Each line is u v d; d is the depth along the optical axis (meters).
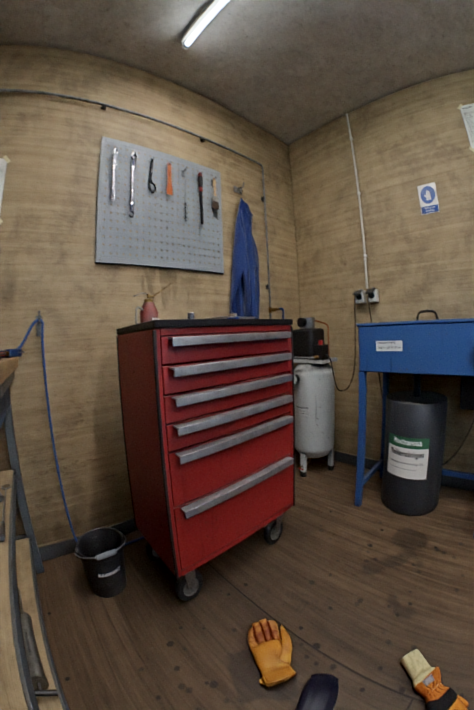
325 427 1.942
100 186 1.281
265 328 1.184
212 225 1.772
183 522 0.919
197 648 0.758
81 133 1.194
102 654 0.677
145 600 0.960
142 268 1.481
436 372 1.176
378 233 1.816
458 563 0.889
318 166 2.134
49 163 1.101
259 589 1.028
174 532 0.894
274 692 0.586
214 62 1.410
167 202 1.551
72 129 1.157
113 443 1.376
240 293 1.875
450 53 0.993
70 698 0.469
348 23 1.053
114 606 0.905
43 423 1.139
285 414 1.280
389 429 1.467
